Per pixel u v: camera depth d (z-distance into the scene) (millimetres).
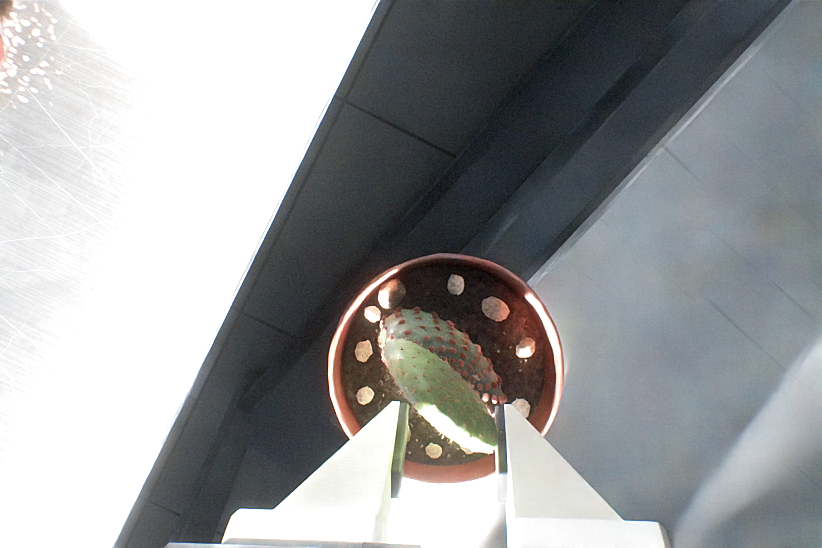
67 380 559
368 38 1395
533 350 325
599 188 1186
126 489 575
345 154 1436
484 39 1391
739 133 670
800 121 667
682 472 733
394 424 255
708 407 720
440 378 237
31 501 578
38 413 564
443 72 1404
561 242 719
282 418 1378
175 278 542
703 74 1150
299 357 1361
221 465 1255
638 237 690
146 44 469
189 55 470
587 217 709
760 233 687
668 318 704
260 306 1496
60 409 563
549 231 1200
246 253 538
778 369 711
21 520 581
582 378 716
